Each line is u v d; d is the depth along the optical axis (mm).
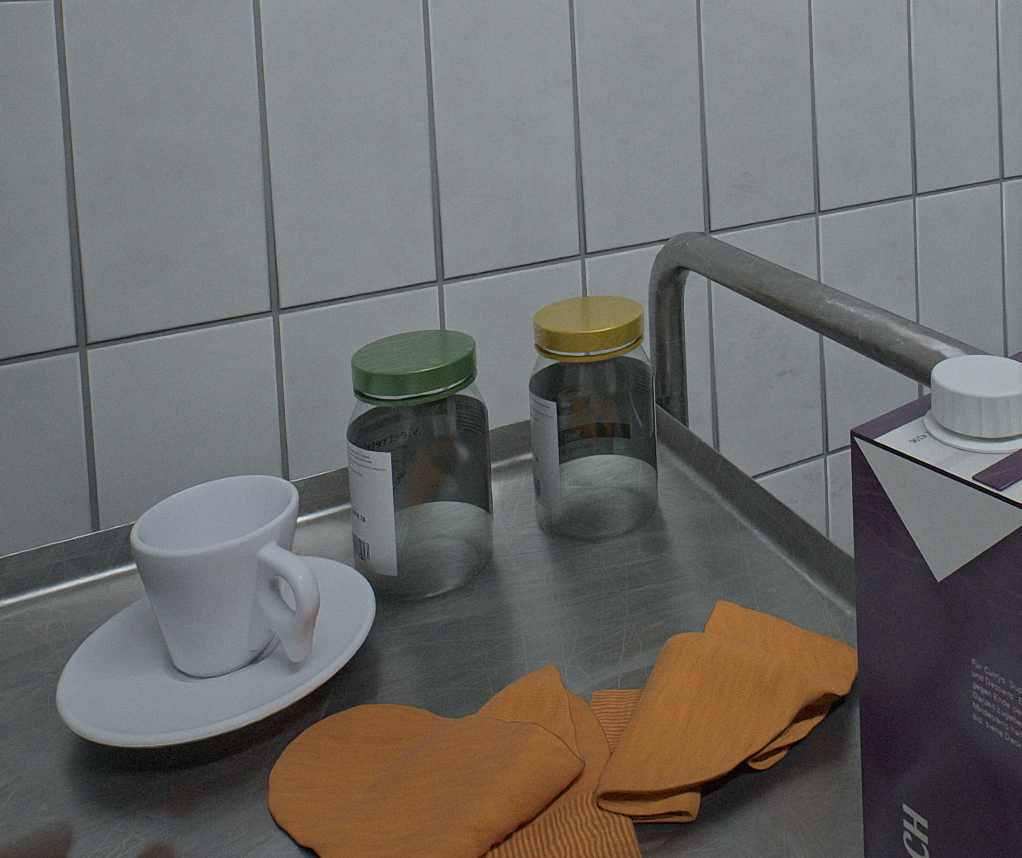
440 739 416
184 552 439
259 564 452
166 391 628
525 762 387
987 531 257
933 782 277
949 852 274
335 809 394
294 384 664
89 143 604
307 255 665
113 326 613
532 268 743
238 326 647
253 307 650
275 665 458
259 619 454
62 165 598
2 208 585
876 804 294
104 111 608
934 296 929
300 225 663
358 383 532
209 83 635
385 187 689
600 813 383
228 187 642
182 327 633
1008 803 259
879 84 892
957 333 943
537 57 738
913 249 915
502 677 469
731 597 522
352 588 510
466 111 714
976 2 944
